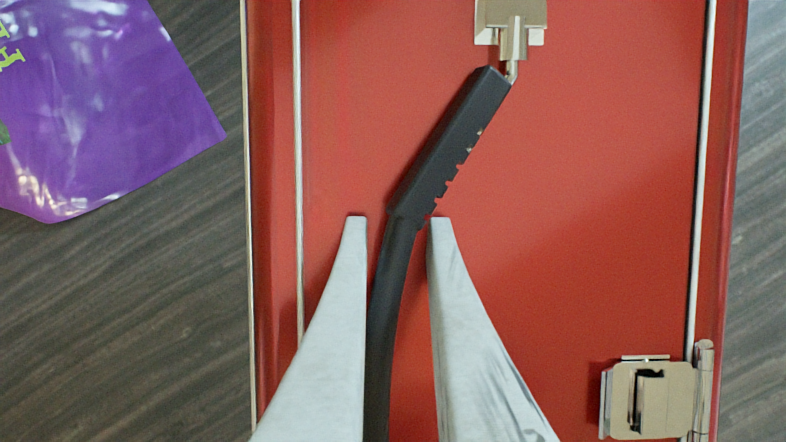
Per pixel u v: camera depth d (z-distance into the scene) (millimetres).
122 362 462
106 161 448
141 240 460
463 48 112
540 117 114
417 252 116
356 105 112
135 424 463
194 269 460
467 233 116
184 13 456
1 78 391
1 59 391
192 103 453
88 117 440
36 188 424
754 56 449
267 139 112
